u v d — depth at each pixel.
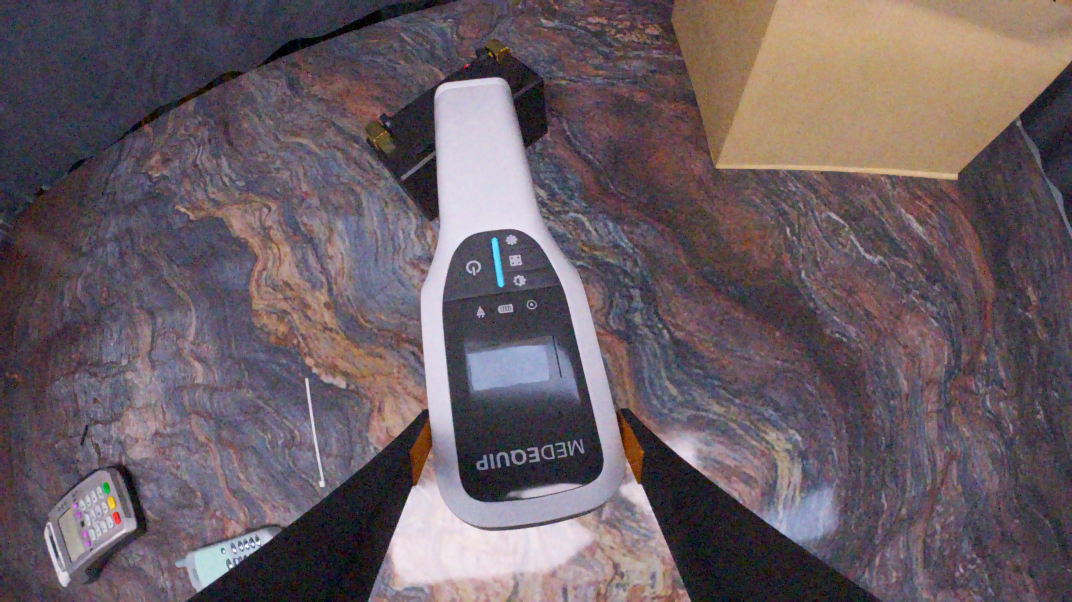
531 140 0.431
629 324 0.379
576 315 0.170
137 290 0.441
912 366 0.342
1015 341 0.333
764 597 0.065
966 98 0.270
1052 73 0.209
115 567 0.340
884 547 0.300
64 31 0.330
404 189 0.389
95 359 0.421
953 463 0.311
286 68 0.518
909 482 0.313
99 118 0.486
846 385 0.346
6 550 0.345
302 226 0.437
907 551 0.295
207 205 0.463
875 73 0.268
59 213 0.517
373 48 0.507
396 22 0.519
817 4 0.221
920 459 0.317
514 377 0.159
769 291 0.376
